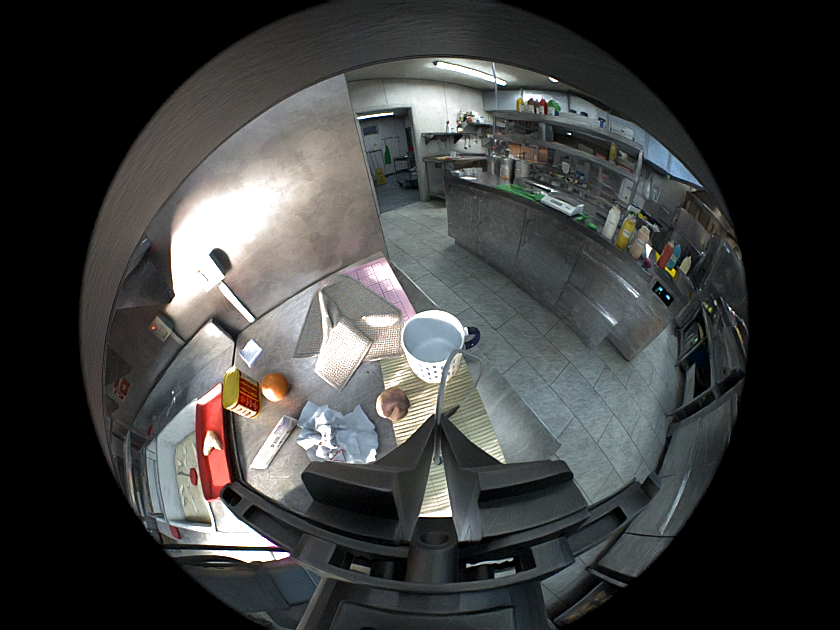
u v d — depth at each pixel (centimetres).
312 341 42.1
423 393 31.9
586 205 82.9
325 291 49.6
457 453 6.5
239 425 30.0
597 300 90.1
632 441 61.1
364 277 53.9
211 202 22.5
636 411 72.6
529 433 24.9
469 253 206.8
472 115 208.3
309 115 22.4
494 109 196.8
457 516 5.1
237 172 22.5
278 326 47.7
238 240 34.3
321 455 24.9
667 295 47.7
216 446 24.3
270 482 22.6
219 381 38.3
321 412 28.8
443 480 22.7
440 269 194.2
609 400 87.8
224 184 22.1
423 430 8.9
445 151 272.8
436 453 10.7
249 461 24.8
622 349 100.2
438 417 10.2
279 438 26.4
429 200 335.7
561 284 114.2
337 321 39.2
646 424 61.6
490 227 149.4
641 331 77.5
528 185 115.5
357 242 57.0
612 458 62.2
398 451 6.9
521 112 86.1
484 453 6.2
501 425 26.8
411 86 146.2
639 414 69.8
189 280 28.7
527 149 327.9
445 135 245.4
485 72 93.3
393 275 52.4
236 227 31.7
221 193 23.1
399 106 173.3
